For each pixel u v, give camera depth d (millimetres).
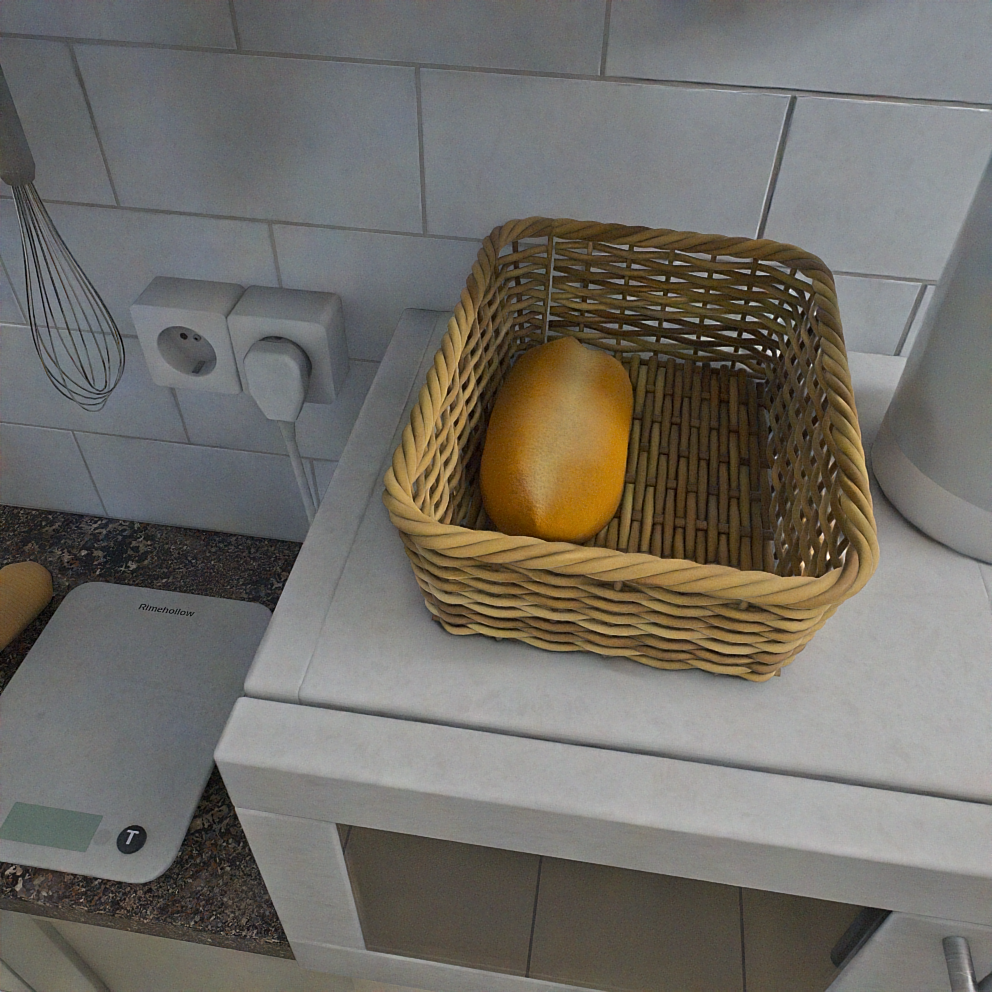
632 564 309
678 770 339
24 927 651
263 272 580
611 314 513
